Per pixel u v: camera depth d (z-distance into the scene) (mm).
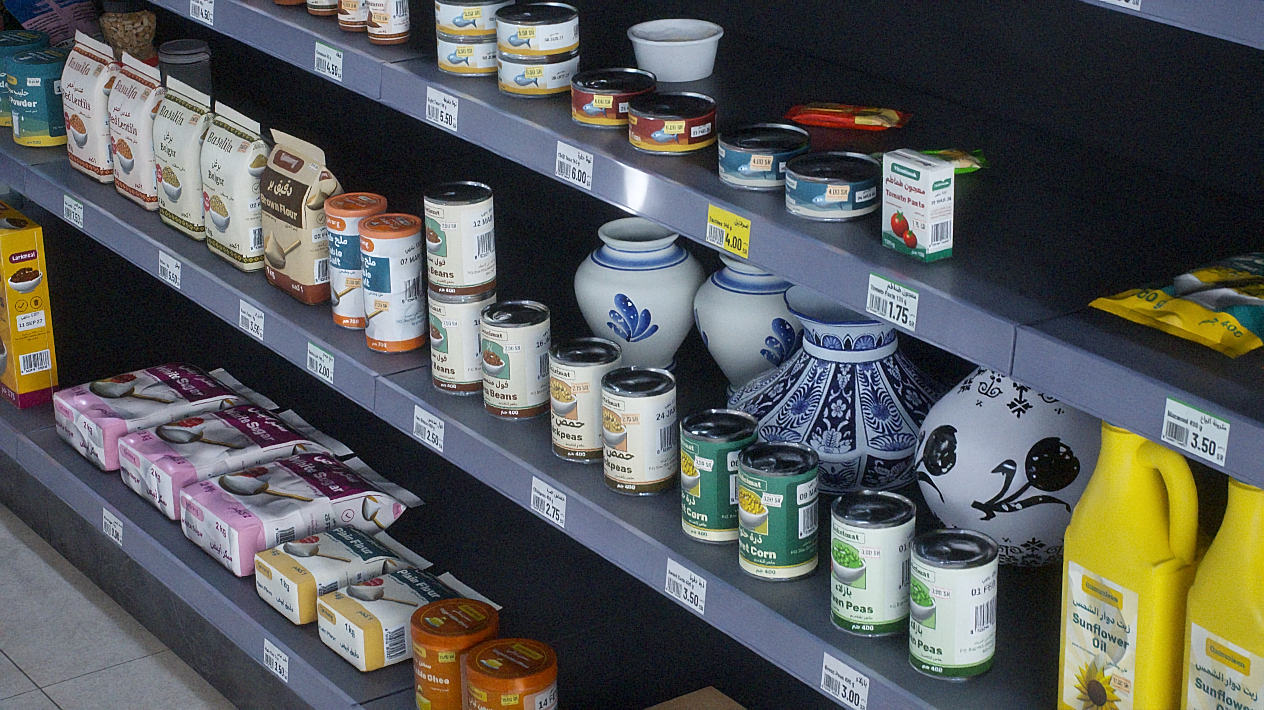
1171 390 1938
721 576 2472
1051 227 2293
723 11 2959
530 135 2614
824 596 2429
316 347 3060
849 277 2230
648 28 2802
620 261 2870
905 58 2712
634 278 2854
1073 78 2511
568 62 2706
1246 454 1885
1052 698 2242
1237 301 2002
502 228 3431
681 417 2830
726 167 2416
